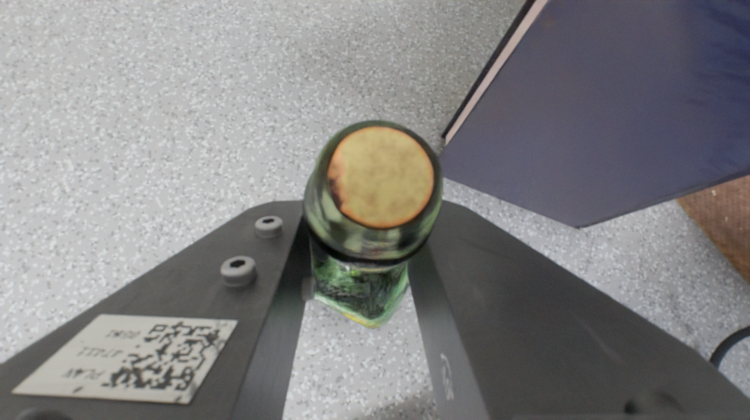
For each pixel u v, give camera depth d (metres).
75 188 0.251
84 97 0.270
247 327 0.054
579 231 0.292
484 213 0.286
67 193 0.250
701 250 0.302
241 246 0.076
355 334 0.248
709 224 0.299
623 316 0.057
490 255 0.074
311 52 0.307
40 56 0.275
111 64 0.280
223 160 0.271
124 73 0.280
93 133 0.264
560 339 0.052
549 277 0.067
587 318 0.057
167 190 0.259
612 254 0.290
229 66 0.293
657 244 0.298
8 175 0.248
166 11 0.300
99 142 0.262
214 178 0.266
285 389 0.070
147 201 0.255
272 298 0.060
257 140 0.278
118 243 0.245
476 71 0.323
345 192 0.059
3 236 0.237
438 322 0.067
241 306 0.058
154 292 0.061
